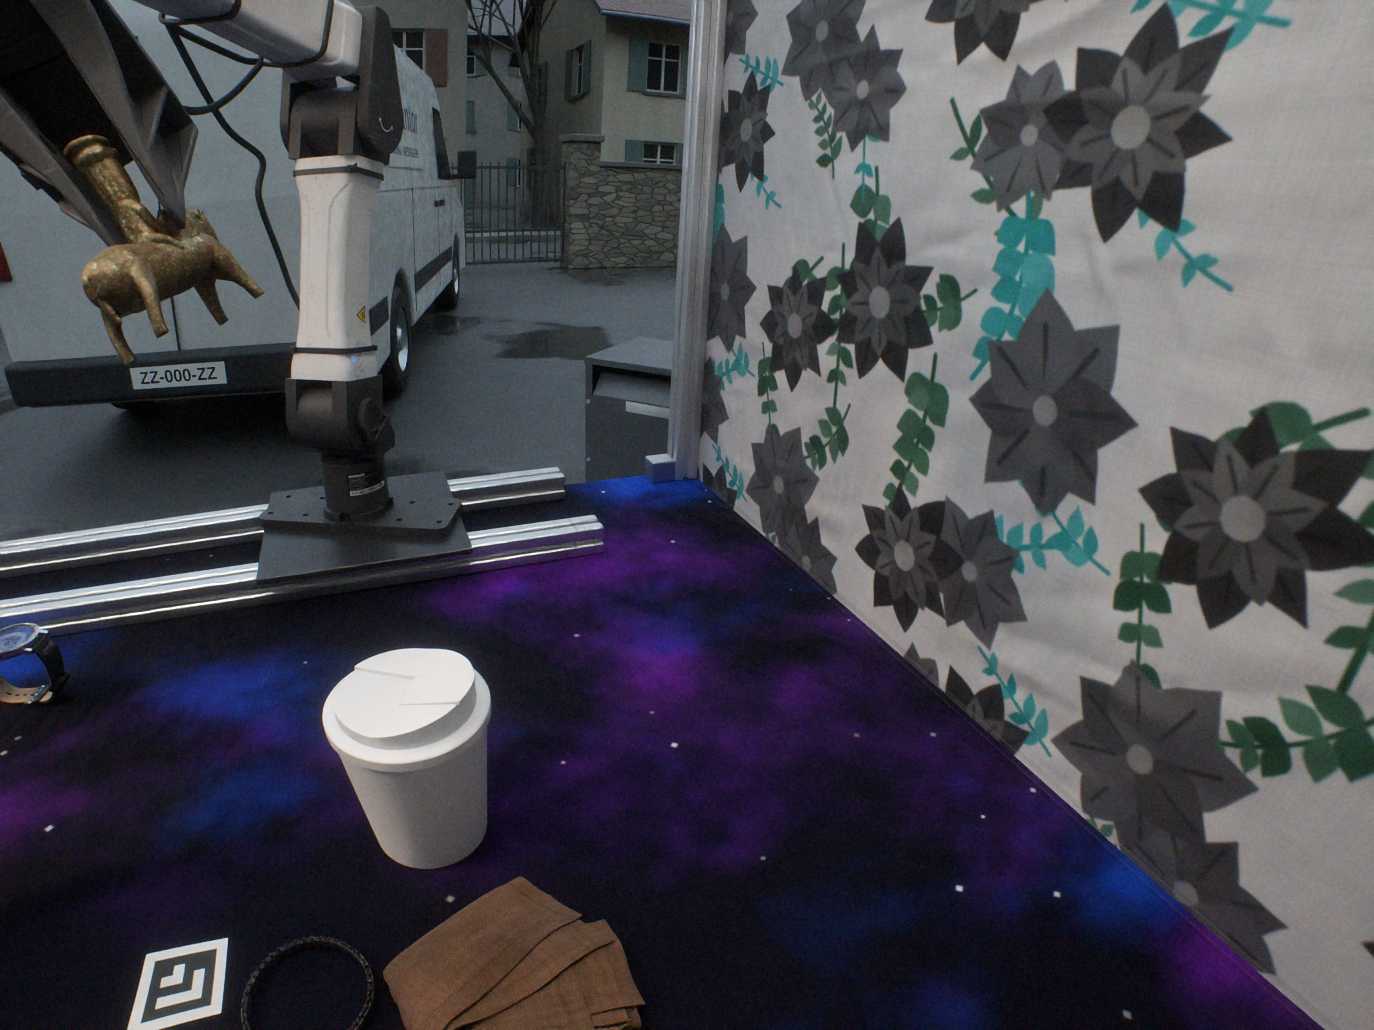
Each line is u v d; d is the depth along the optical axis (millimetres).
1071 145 367
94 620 541
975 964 333
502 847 399
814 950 345
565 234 10107
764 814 434
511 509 810
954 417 501
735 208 732
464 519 782
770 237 681
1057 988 317
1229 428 314
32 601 527
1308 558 285
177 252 258
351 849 385
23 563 612
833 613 647
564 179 9773
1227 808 331
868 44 502
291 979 305
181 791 404
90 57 227
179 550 676
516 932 331
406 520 672
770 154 656
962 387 489
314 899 350
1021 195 409
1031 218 406
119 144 278
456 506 704
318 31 458
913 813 434
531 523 781
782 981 328
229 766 430
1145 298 346
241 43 424
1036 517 444
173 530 665
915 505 553
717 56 693
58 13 219
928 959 337
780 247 669
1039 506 440
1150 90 316
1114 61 330
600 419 2496
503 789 441
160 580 574
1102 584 401
